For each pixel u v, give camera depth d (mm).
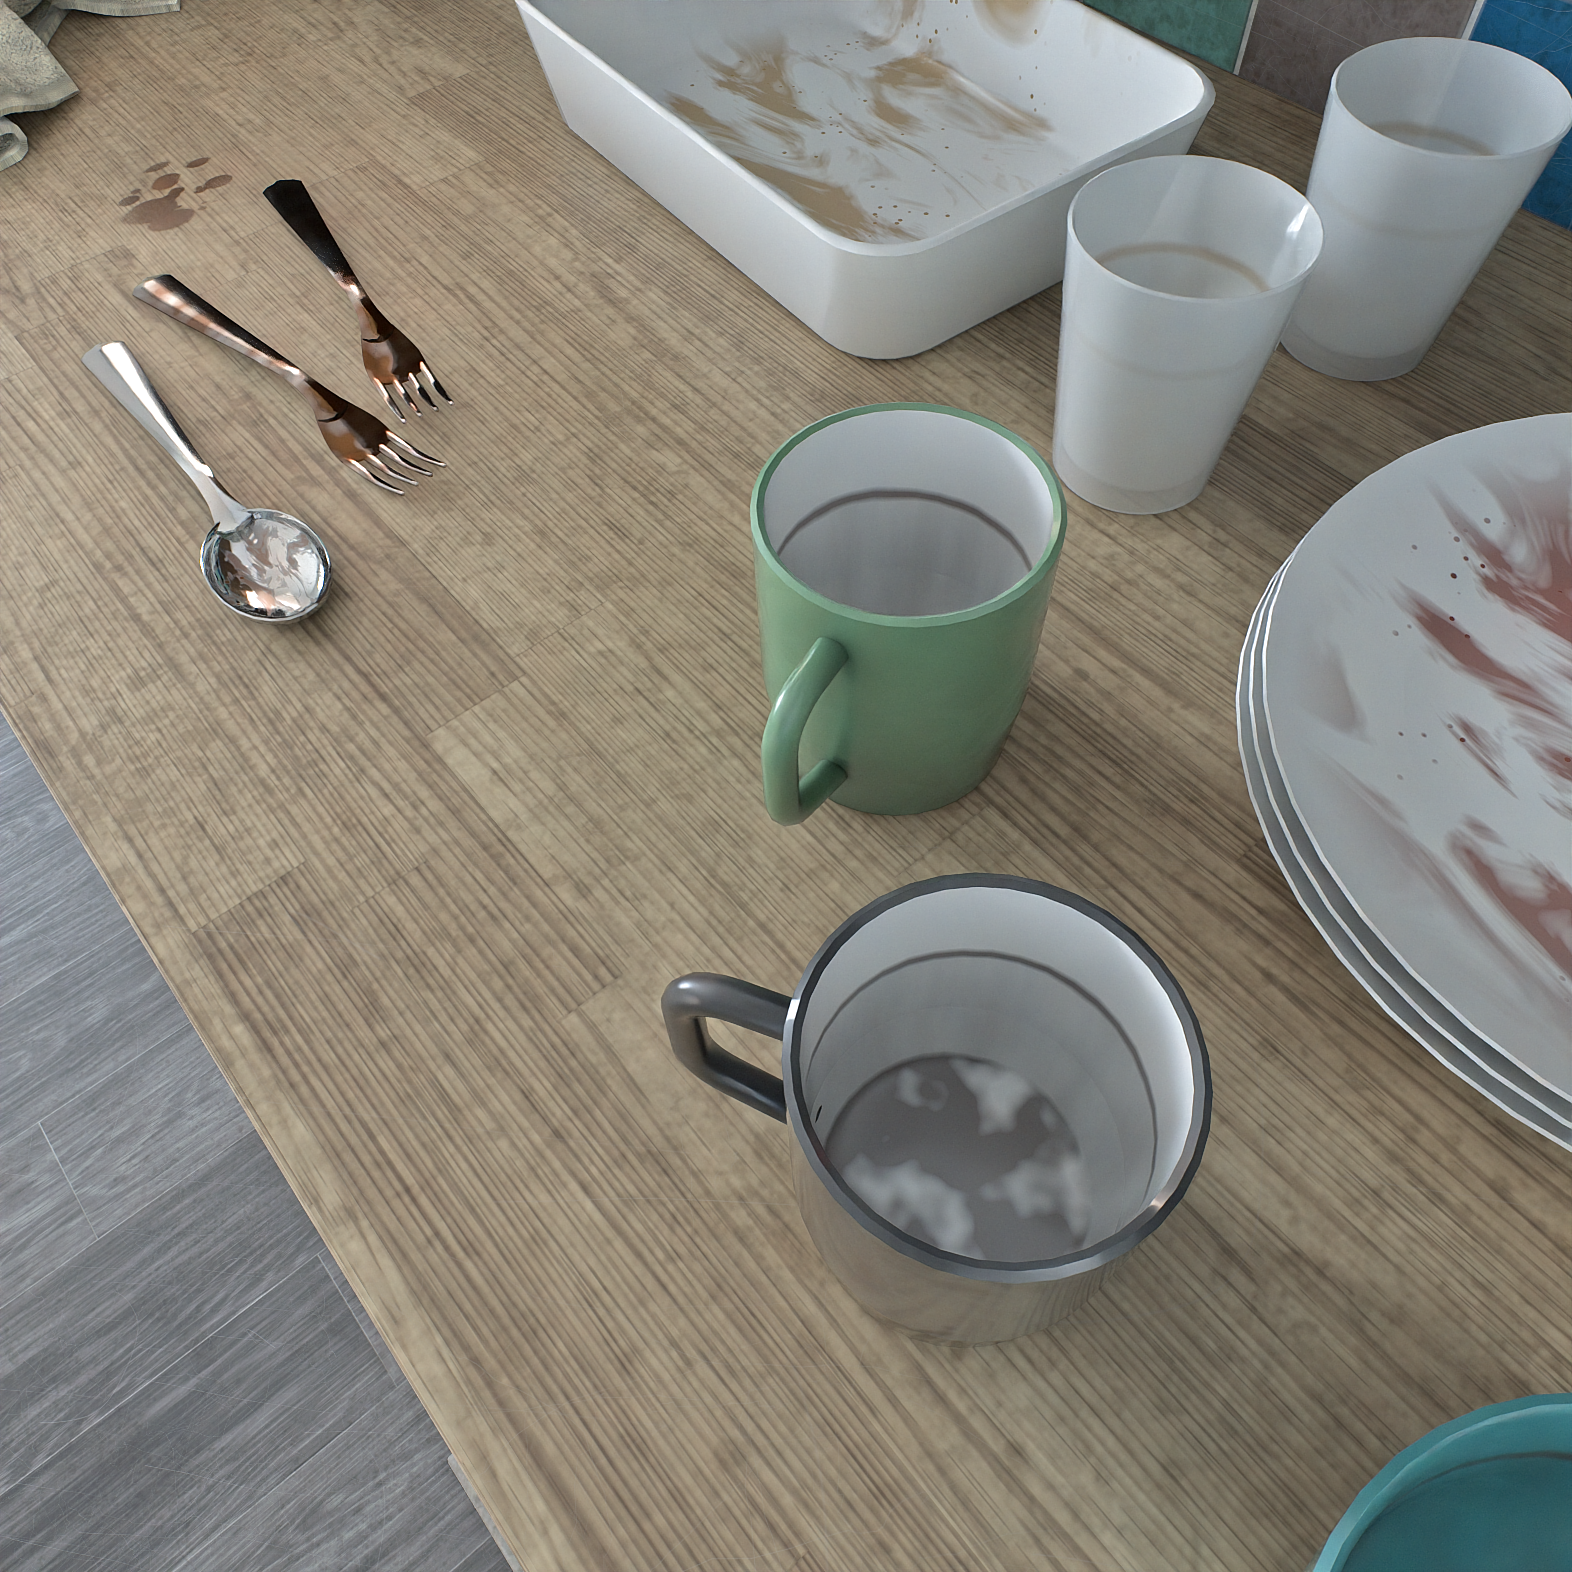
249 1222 1204
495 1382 296
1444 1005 298
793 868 371
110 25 672
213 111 620
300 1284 1171
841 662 310
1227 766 386
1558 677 369
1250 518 444
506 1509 281
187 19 673
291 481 470
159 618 434
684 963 355
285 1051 344
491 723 404
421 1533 1056
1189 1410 288
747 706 405
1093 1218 301
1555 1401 222
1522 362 486
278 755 400
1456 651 376
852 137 579
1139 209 509
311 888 372
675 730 400
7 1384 1131
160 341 520
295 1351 1139
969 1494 280
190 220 568
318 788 392
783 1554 275
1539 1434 228
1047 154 566
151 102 627
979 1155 316
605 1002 349
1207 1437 285
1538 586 389
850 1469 283
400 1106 334
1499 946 314
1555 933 321
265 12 675
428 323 521
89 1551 1057
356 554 448
